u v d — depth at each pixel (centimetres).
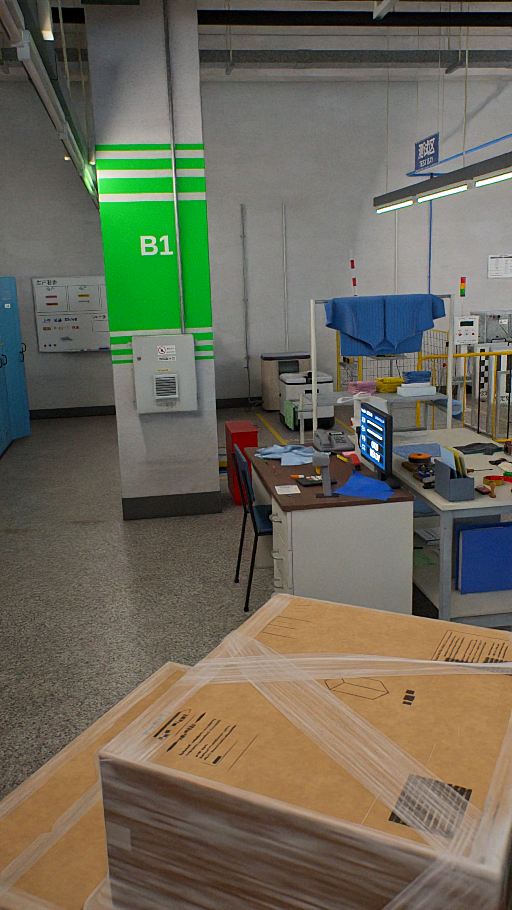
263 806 136.3
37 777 202.5
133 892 156.3
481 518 381.6
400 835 127.2
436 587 376.1
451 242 1033.4
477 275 1048.6
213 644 374.2
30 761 288.8
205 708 166.1
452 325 482.1
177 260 532.9
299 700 167.9
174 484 570.6
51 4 789.7
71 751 213.0
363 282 1027.2
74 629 395.8
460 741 151.6
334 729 156.9
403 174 1004.4
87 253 967.0
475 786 138.5
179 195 527.0
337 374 1025.9
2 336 813.2
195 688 174.3
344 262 1017.7
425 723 157.9
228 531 537.9
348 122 980.0
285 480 377.8
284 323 1023.3
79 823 185.0
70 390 1000.4
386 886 128.3
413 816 131.5
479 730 155.0
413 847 124.6
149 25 501.7
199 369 554.8
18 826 184.8
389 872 127.5
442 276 1041.6
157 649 371.2
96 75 503.4
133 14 498.9
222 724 160.0
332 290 1023.3
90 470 724.3
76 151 427.3
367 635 196.6
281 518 353.2
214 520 563.2
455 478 329.0
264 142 970.0
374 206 916.1
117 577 462.4
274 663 184.1
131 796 150.7
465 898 122.0
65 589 447.4
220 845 143.1
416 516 506.7
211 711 164.9
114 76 505.1
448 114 996.5
